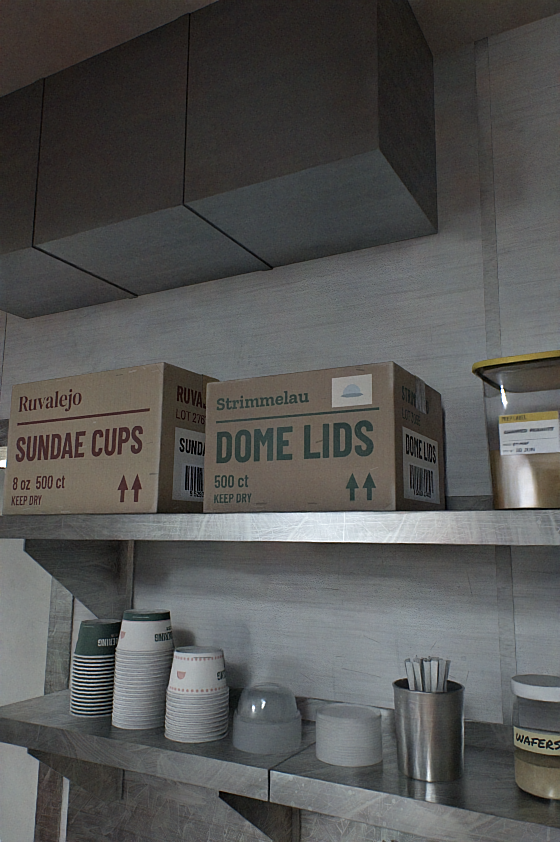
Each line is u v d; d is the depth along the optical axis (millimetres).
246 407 991
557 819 754
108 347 1540
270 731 1078
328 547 1203
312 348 1281
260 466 964
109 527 1048
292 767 911
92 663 1167
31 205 1279
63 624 1473
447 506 1088
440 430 1072
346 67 983
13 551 1740
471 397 1120
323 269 1296
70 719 1140
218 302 1406
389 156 977
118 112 1204
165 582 1363
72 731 1074
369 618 1147
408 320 1195
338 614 1175
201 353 1408
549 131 1125
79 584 1278
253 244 1245
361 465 891
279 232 1195
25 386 1222
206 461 1009
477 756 966
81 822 1359
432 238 1197
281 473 946
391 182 1025
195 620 1315
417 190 1095
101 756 1038
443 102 1227
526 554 1042
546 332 1078
